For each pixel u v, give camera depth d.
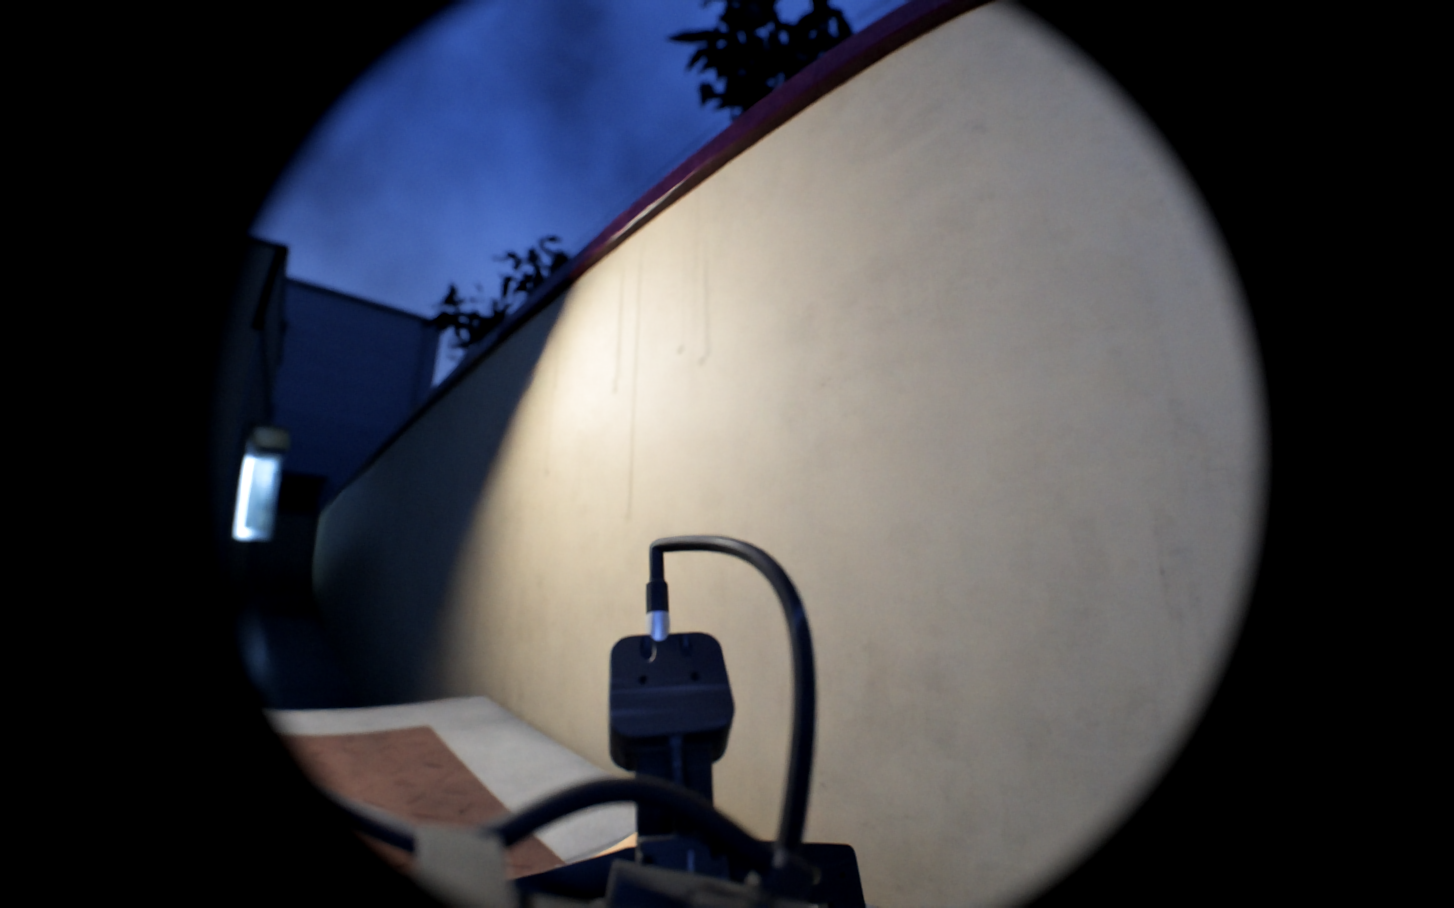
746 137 0.635
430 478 1.603
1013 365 0.368
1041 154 0.369
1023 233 0.375
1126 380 0.310
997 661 0.341
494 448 1.165
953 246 0.418
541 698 0.812
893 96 0.488
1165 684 0.262
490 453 1.181
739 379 0.587
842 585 0.444
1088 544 0.313
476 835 0.085
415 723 0.757
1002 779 0.321
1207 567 0.258
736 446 0.572
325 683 2.575
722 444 0.590
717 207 0.678
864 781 0.394
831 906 0.163
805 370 0.517
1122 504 0.302
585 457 0.827
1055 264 0.354
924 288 0.433
